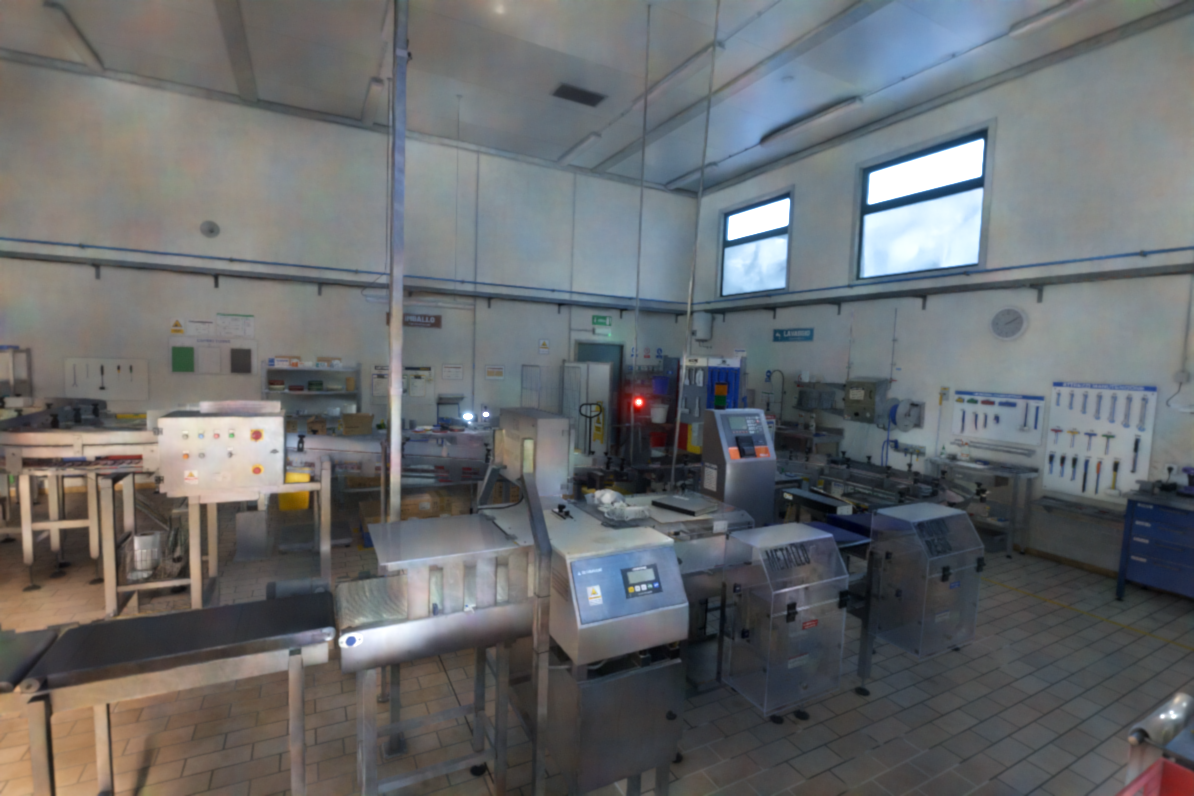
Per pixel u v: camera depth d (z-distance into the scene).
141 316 6.650
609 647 1.870
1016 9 4.666
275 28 5.389
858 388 7.066
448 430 6.873
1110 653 3.570
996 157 5.789
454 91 6.618
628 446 8.748
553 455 2.031
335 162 7.487
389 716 2.724
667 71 5.985
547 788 2.304
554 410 9.322
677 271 10.239
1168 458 4.602
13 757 2.309
